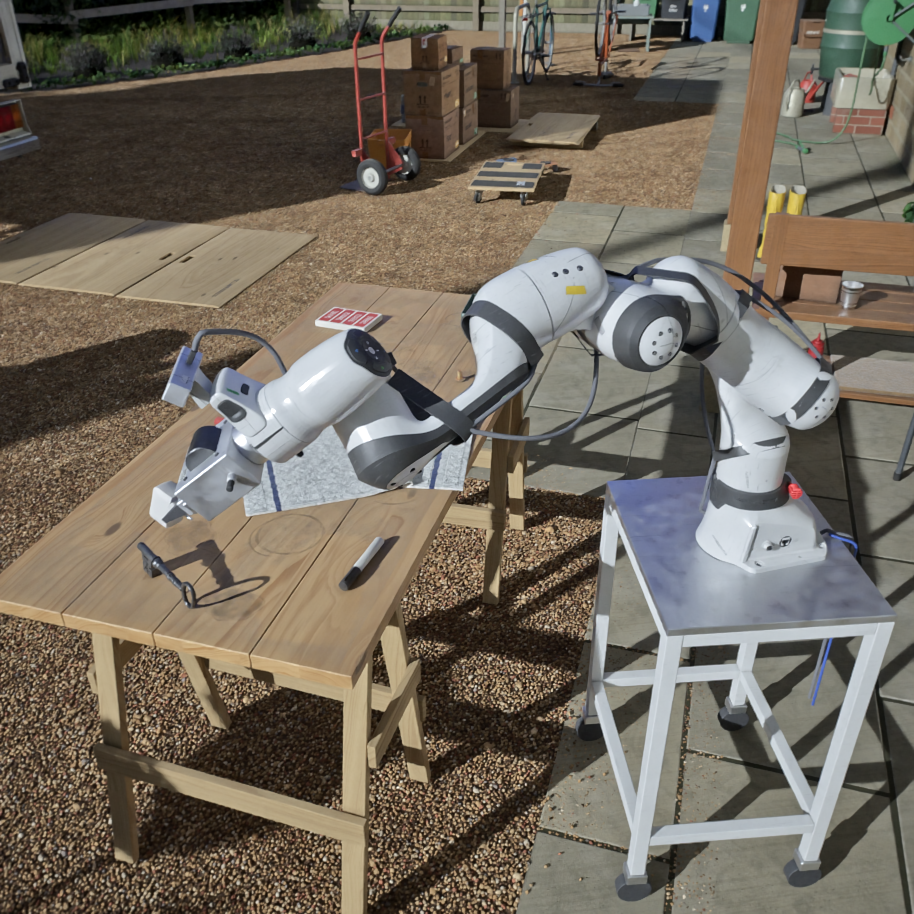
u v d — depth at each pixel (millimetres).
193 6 14993
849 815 1949
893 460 3211
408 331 2344
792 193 4977
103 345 4135
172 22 14549
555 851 1878
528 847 1888
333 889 1816
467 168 7024
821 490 3046
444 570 2697
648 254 5185
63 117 8958
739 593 1473
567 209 5992
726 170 6878
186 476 1067
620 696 2251
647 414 3522
